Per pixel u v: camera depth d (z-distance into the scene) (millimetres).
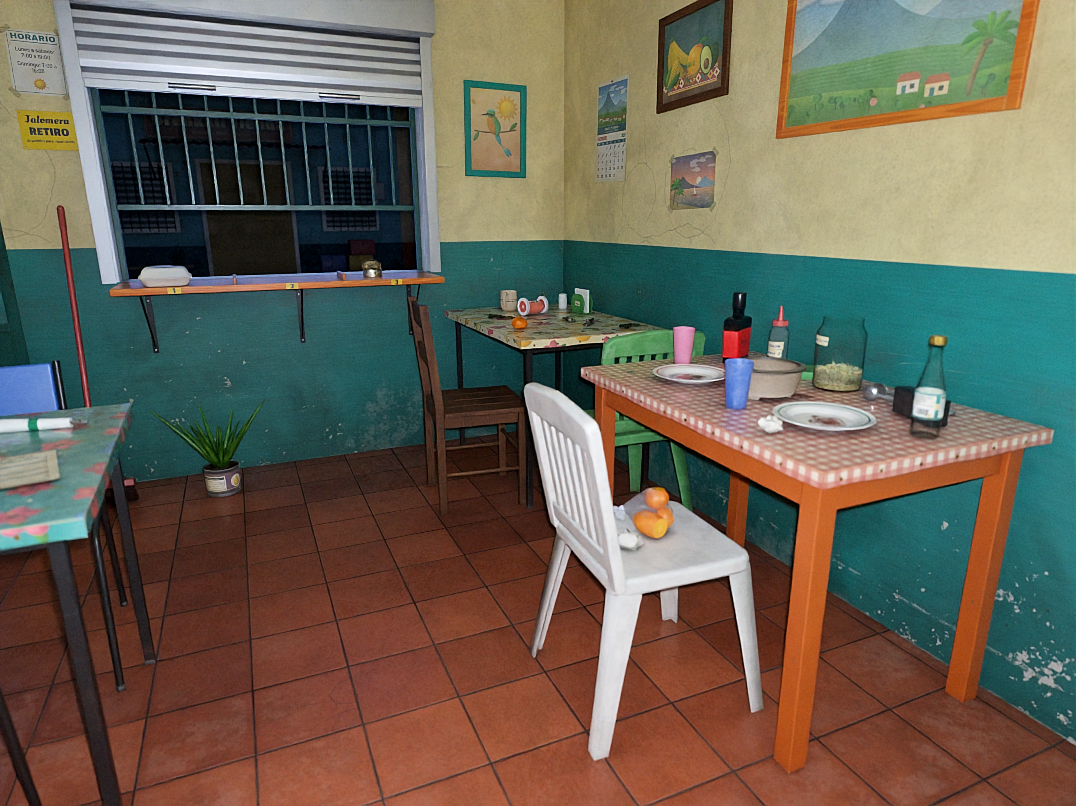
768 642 2032
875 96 1930
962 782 1528
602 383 2110
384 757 1603
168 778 1545
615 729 1689
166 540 2685
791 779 1537
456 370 3800
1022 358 1647
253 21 2981
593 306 3627
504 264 3762
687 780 1535
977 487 1787
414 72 3270
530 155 3672
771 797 1490
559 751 1620
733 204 2530
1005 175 1636
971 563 1708
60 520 1114
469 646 2017
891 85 1880
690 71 2665
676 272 2906
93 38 2754
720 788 1514
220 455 3068
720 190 2588
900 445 1464
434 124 3350
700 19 2577
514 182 3672
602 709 1578
